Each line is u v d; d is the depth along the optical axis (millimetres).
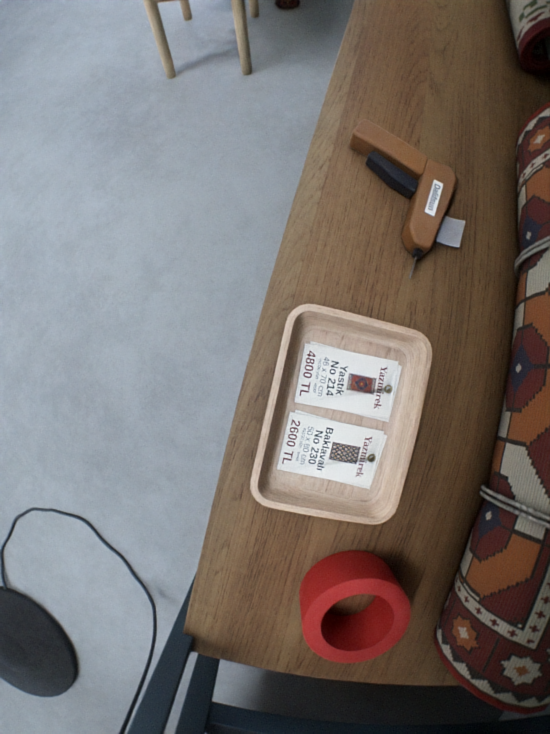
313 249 278
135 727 153
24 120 498
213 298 479
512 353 242
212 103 496
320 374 268
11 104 501
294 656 261
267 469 264
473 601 194
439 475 270
